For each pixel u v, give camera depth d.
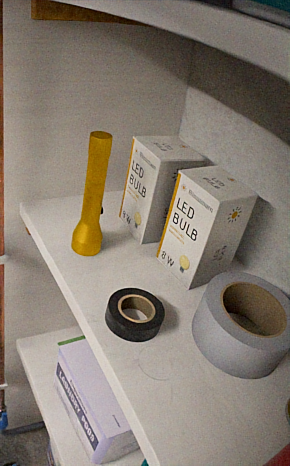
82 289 0.463
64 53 0.447
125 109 0.522
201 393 0.360
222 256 0.439
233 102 0.435
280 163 0.391
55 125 0.519
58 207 0.584
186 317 0.430
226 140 0.472
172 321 0.426
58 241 0.526
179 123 0.556
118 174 0.601
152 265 0.493
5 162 0.542
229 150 0.472
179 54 0.472
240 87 0.413
